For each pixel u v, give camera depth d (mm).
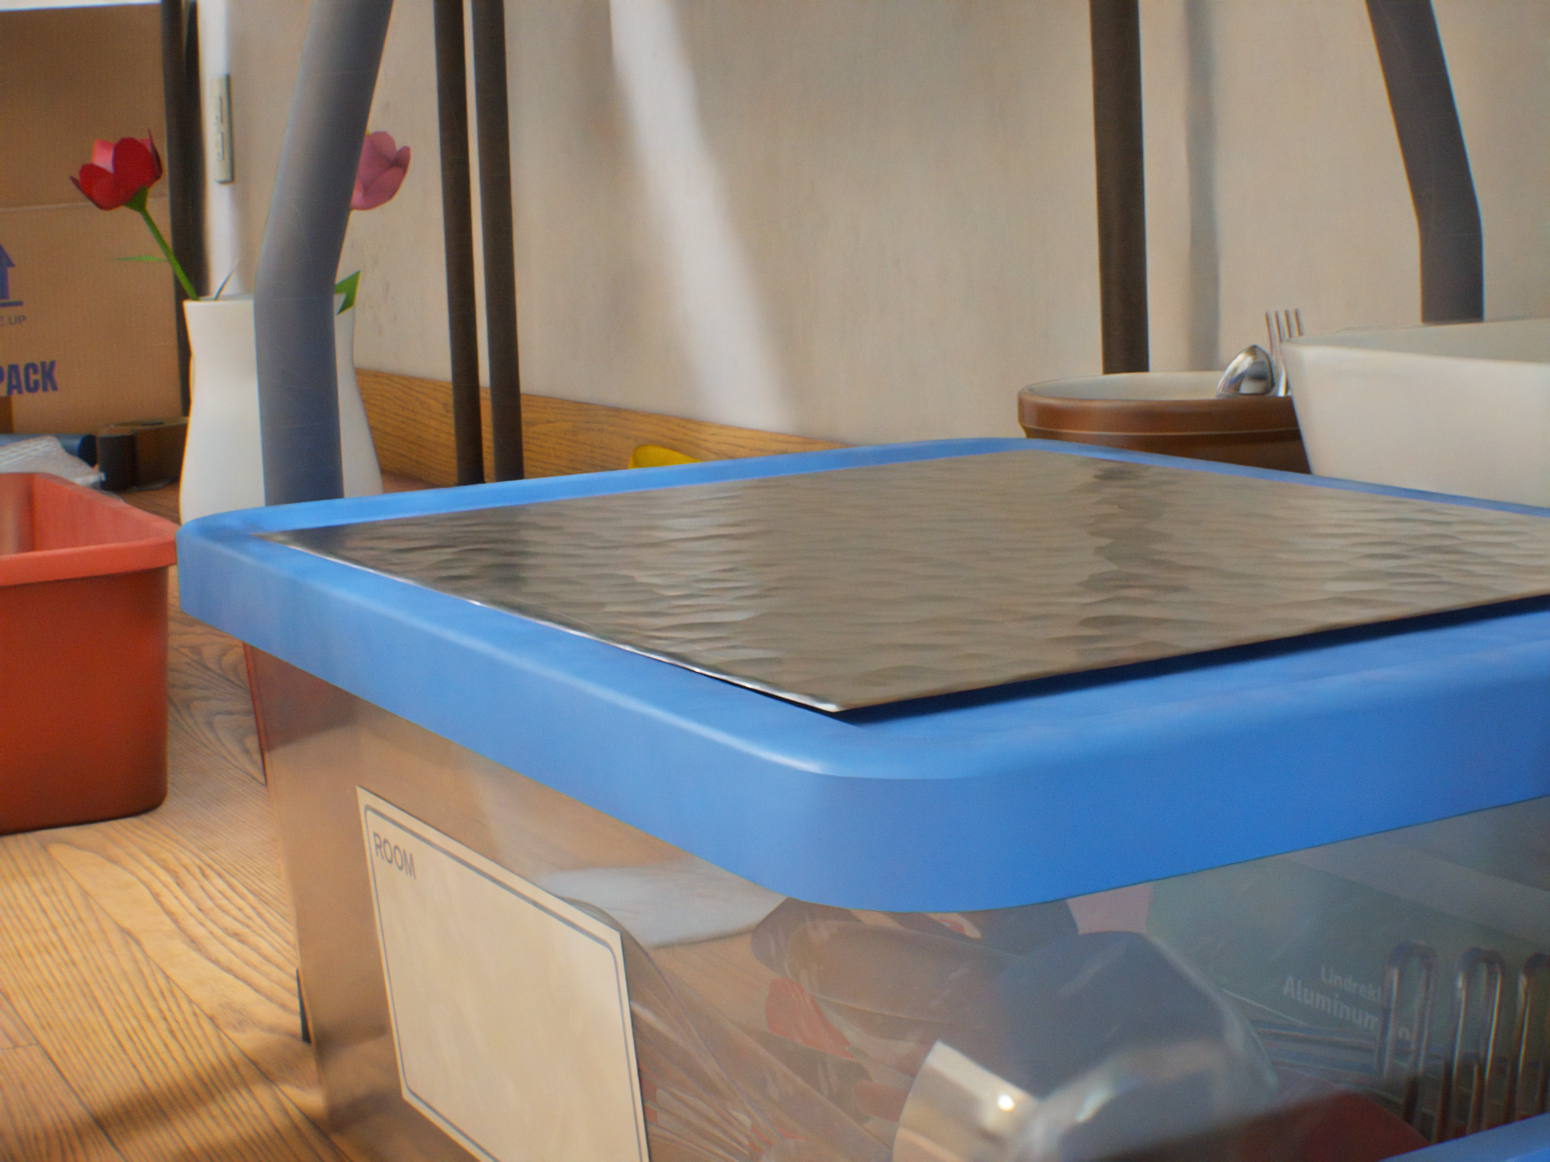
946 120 1509
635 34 1869
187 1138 743
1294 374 841
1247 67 1257
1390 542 616
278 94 2643
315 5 788
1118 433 994
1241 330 1286
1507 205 1107
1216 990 526
